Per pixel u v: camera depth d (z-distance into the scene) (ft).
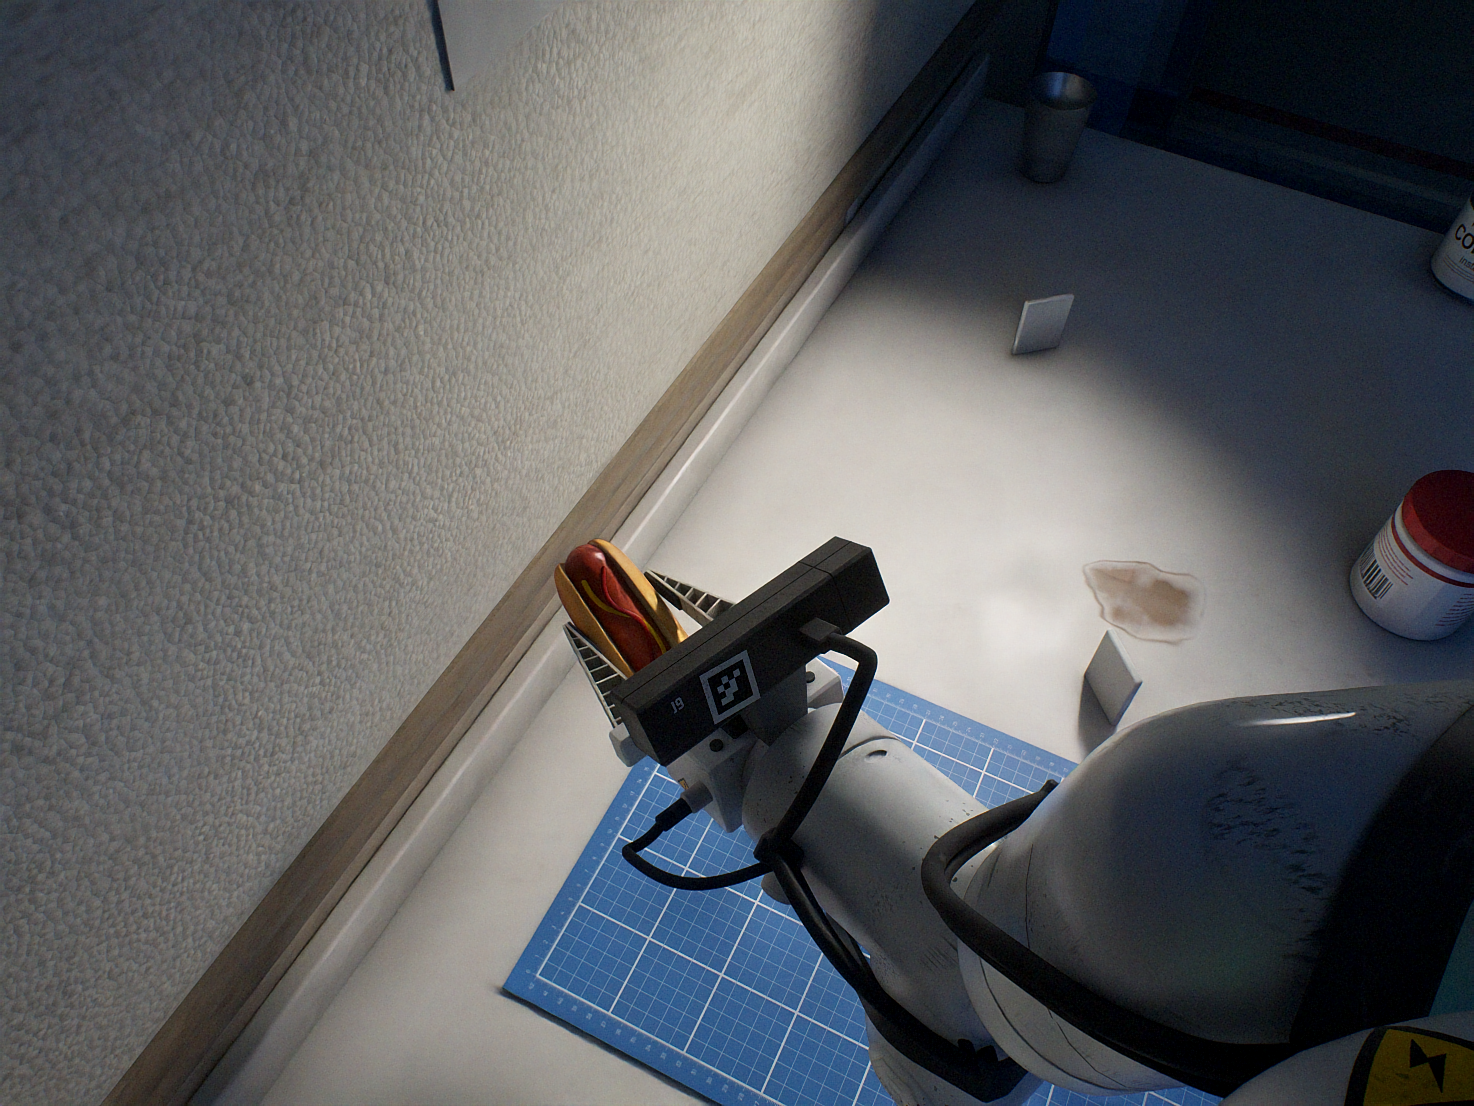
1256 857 0.777
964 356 3.399
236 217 1.344
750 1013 2.269
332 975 2.222
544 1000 2.276
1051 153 3.797
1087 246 3.714
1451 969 0.767
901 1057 1.544
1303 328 3.503
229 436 1.476
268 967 2.060
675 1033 2.244
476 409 1.998
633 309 2.407
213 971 1.922
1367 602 2.852
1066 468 3.147
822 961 2.333
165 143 1.217
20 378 1.171
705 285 2.708
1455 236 3.526
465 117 1.654
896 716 2.670
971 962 1.171
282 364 1.513
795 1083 2.195
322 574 1.778
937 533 3.003
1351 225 3.808
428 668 2.212
